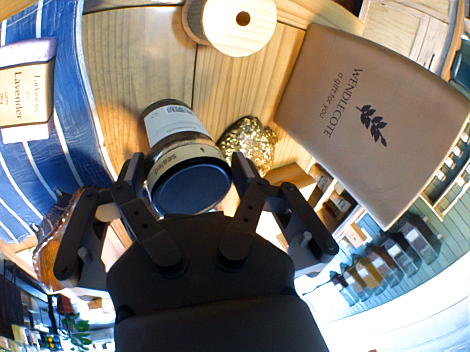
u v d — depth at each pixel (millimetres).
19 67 55
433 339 878
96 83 131
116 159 192
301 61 220
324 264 88
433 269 1147
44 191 148
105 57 121
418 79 112
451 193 1018
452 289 894
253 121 246
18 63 53
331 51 182
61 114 122
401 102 133
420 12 599
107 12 95
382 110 151
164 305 54
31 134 92
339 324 2441
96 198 85
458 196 945
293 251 93
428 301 1143
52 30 71
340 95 187
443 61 624
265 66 214
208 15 97
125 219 77
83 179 177
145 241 66
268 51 201
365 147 174
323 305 2713
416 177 131
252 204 99
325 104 206
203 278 67
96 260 64
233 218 89
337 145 202
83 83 121
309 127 231
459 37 466
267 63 212
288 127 259
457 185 958
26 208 137
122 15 104
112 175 199
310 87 218
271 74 226
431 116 110
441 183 1108
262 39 126
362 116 171
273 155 300
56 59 90
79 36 92
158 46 142
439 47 607
